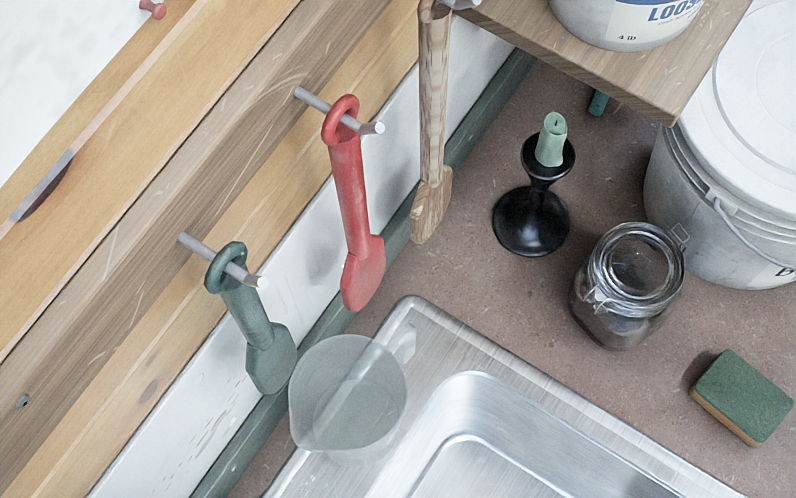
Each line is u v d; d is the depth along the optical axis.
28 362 0.580
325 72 0.719
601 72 0.905
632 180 1.250
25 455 0.628
